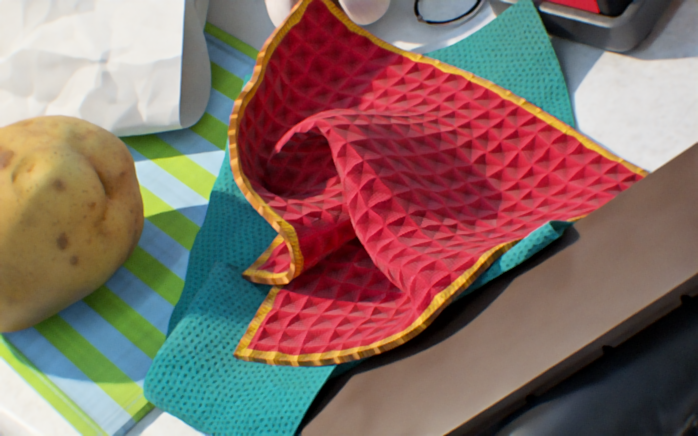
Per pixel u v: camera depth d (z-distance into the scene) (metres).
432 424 0.517
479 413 0.505
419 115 0.646
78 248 0.610
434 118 0.644
